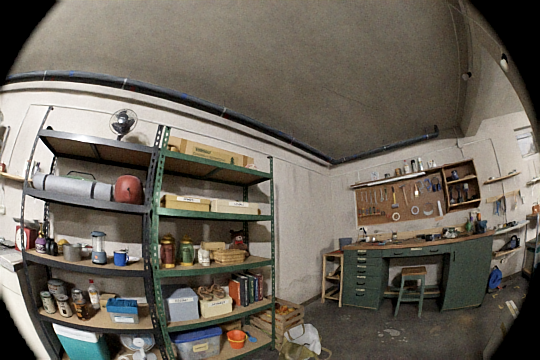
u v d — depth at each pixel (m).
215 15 0.631
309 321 1.649
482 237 0.709
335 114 1.677
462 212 1.249
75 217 0.743
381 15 0.490
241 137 1.876
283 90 1.370
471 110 0.757
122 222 1.005
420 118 1.436
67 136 0.504
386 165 2.256
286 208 2.148
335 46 0.853
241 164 1.527
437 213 1.552
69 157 0.720
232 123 1.825
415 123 1.560
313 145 2.445
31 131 0.399
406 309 1.319
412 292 1.384
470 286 0.674
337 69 1.069
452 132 1.378
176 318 0.813
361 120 1.727
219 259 1.113
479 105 0.595
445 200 1.486
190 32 0.724
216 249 1.296
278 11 0.629
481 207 0.992
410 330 0.900
